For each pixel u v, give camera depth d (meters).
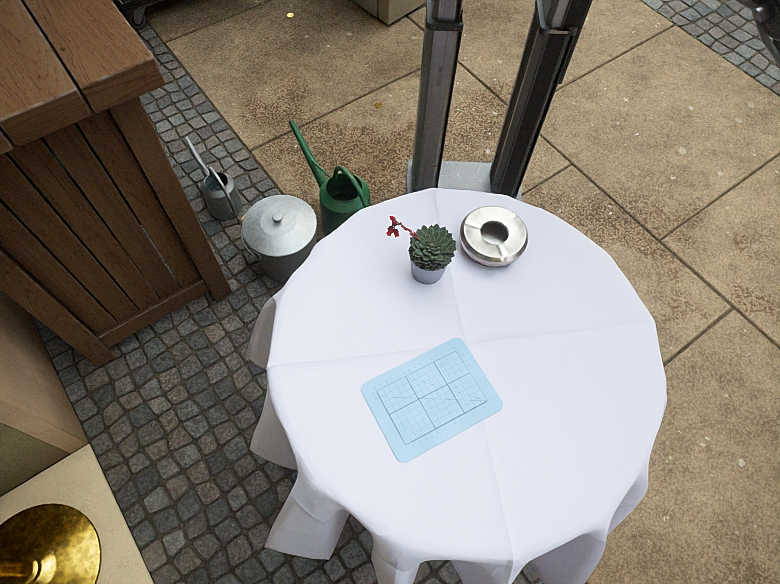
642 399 0.830
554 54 1.286
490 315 0.896
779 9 0.511
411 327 0.883
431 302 0.905
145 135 1.119
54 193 1.113
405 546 0.731
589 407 0.826
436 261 0.841
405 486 0.766
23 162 1.024
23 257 1.183
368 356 0.858
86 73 0.887
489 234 0.968
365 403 0.822
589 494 0.762
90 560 1.352
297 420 0.804
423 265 0.861
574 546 0.857
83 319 1.442
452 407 0.819
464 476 0.774
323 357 0.855
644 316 0.896
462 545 0.729
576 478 0.774
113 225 1.267
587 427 0.811
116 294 1.448
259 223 1.601
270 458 1.092
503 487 0.767
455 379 0.840
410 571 0.769
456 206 0.997
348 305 0.900
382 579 0.854
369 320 0.887
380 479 0.769
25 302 1.255
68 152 1.064
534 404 0.827
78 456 1.490
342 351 0.861
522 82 1.392
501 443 0.798
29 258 1.194
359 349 0.863
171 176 1.239
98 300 1.425
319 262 0.931
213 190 1.760
